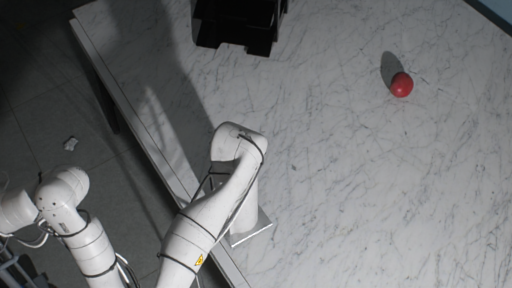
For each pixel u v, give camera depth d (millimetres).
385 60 1717
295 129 1537
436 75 1674
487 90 1633
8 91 2651
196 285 1990
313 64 1705
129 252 2077
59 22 2998
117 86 1660
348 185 1414
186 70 1695
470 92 1627
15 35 2940
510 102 1600
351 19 1851
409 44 1768
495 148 1485
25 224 879
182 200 1395
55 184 813
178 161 1470
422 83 1651
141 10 1898
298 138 1516
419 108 1584
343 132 1528
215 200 1026
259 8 1693
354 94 1621
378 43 1770
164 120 1564
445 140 1506
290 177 1433
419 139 1509
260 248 1302
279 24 1789
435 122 1549
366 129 1534
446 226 1329
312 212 1364
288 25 1830
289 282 1245
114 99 1660
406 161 1461
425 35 1799
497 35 1806
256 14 1673
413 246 1296
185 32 1813
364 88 1637
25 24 3001
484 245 1291
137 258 2061
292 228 1336
